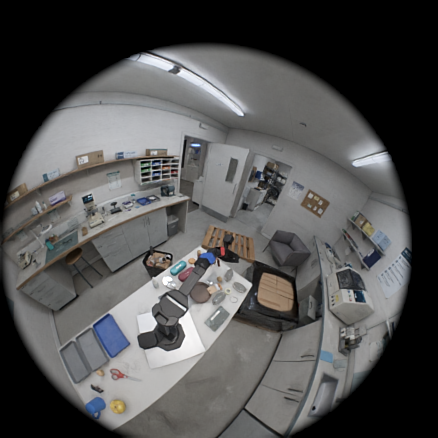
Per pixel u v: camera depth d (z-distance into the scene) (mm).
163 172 1846
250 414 450
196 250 1172
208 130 1912
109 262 1442
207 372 963
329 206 1725
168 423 376
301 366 583
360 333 412
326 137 690
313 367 461
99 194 1246
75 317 942
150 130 1189
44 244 710
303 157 1615
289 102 477
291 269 2491
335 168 1241
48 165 414
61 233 892
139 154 1360
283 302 1310
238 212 4136
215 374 951
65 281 977
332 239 1949
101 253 1261
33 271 449
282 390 494
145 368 419
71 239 869
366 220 878
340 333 590
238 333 1384
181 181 6037
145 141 1273
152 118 1053
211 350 1181
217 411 570
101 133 727
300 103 406
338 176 1276
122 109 669
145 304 711
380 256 531
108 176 1204
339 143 593
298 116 641
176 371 448
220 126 2018
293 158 1777
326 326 690
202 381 870
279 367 811
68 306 987
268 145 1954
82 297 1190
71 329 797
